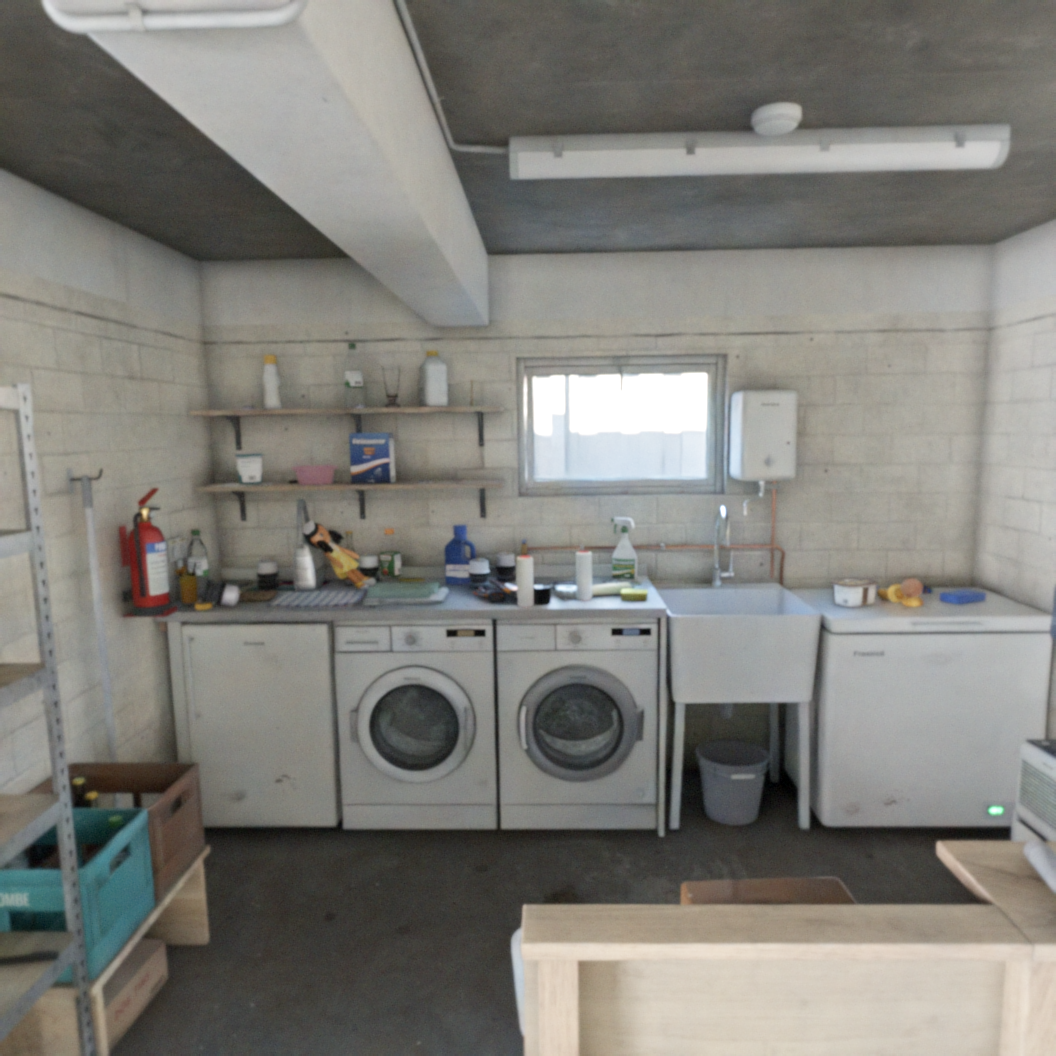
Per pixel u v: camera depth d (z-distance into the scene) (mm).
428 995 2231
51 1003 1880
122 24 813
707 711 3626
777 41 1519
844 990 933
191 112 1075
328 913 2615
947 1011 934
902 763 3001
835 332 3381
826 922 907
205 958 2401
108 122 1866
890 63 1620
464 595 3176
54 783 1775
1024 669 2939
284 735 3050
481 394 3454
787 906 938
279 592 3289
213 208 2602
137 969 2168
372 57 1174
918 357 3386
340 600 3070
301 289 3412
